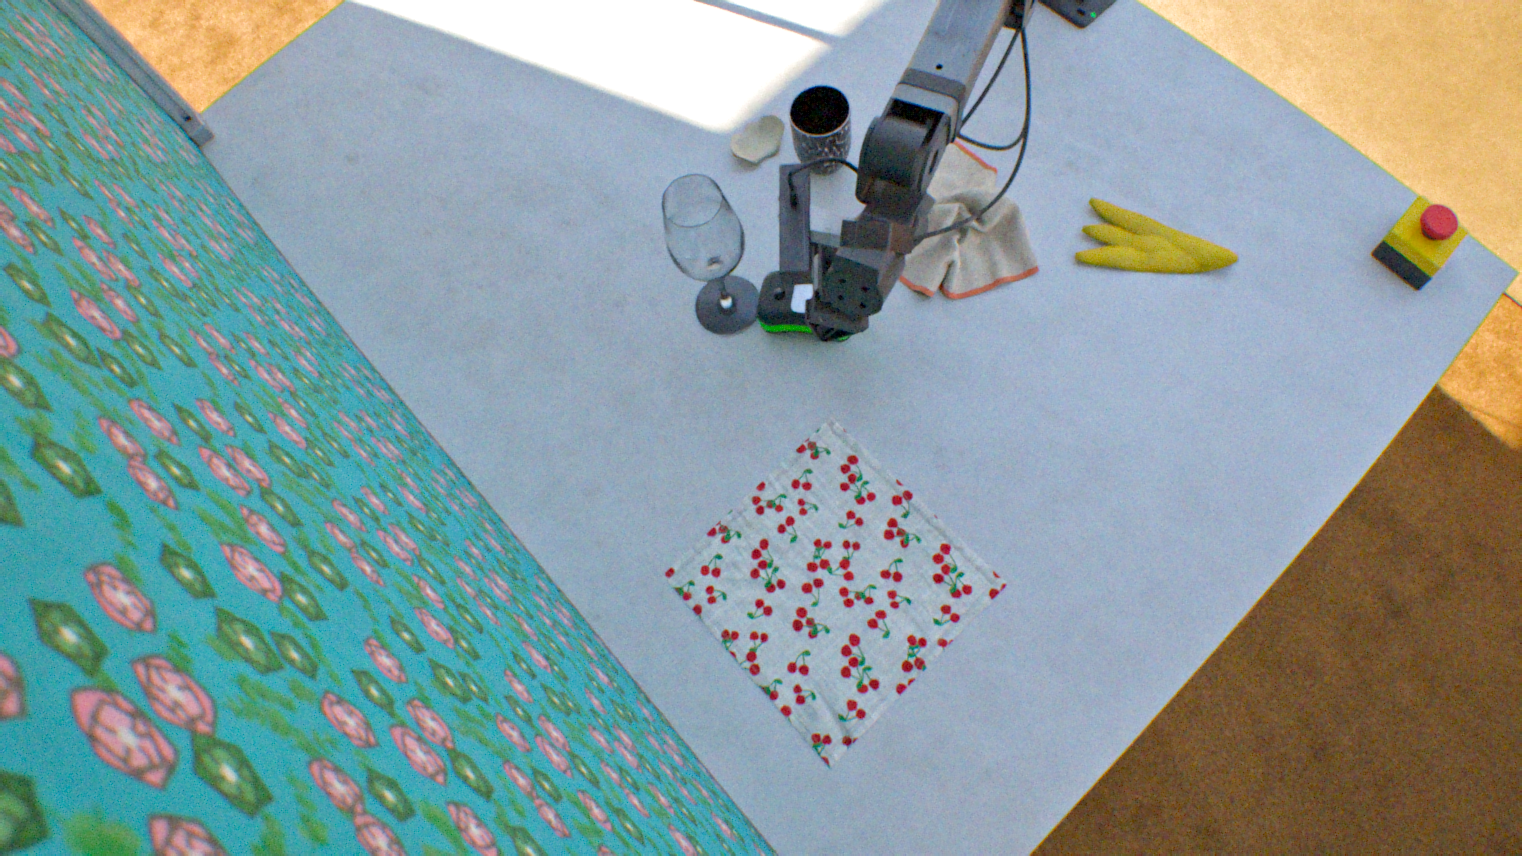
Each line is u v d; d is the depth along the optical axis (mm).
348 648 394
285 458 528
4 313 334
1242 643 1692
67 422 318
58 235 457
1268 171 1087
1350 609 1689
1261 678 1666
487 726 468
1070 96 1155
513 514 1036
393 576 530
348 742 327
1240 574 927
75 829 181
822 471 1012
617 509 1024
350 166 1241
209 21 2592
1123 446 987
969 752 895
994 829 868
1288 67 1929
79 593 247
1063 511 969
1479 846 1516
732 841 757
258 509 429
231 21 2578
